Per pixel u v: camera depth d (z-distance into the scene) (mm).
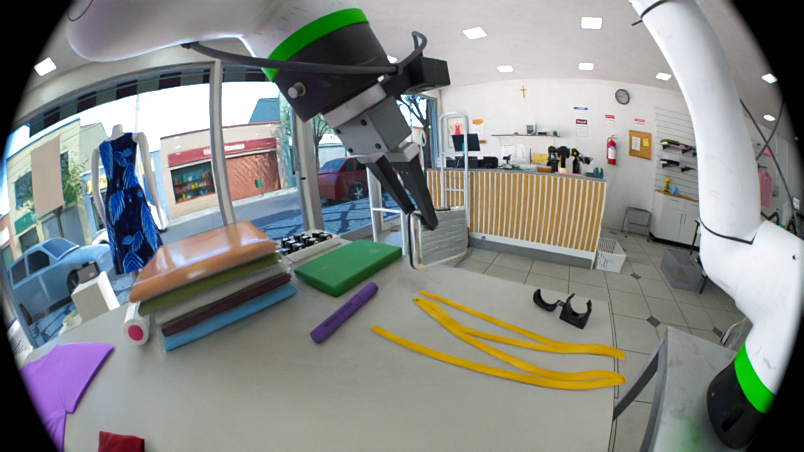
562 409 128
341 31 120
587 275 1739
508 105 3415
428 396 172
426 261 290
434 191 2757
